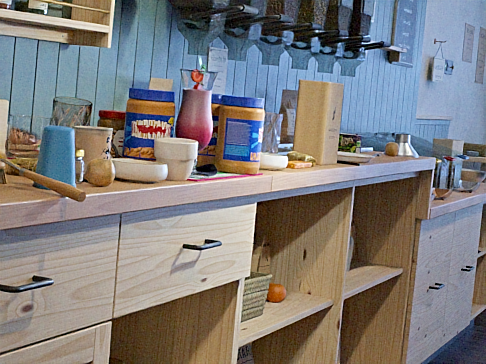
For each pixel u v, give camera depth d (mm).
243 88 3921
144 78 3247
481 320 6292
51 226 1904
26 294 1855
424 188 4325
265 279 3164
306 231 3604
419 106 6386
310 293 3607
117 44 3081
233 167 2612
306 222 3602
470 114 7728
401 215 4358
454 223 4936
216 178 2458
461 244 5128
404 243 4358
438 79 6566
